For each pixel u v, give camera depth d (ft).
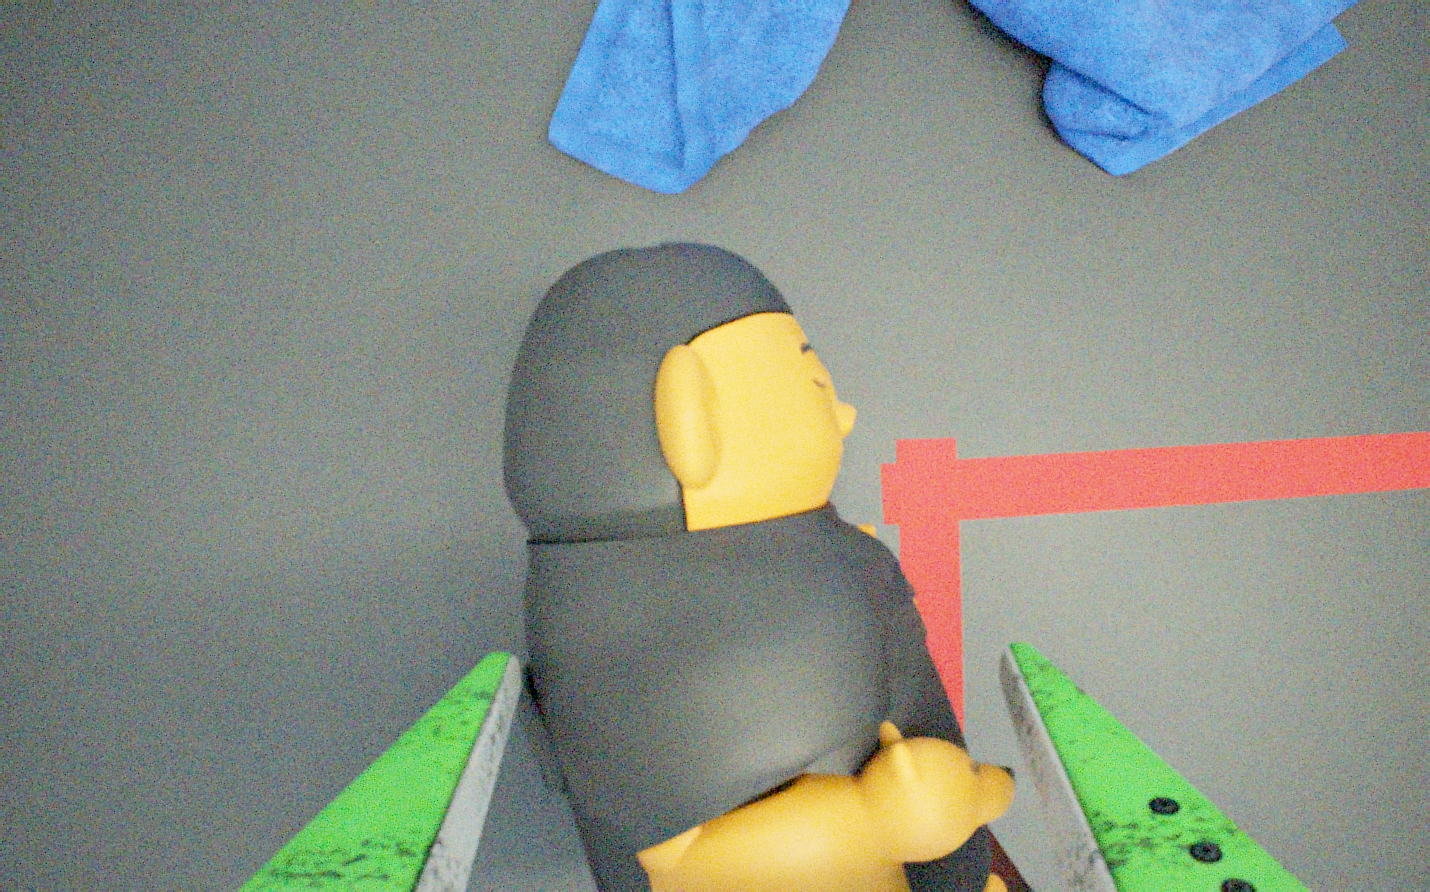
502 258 1.147
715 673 0.564
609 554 0.604
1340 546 1.133
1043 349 1.141
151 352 1.147
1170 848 0.441
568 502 0.616
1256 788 1.126
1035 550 1.135
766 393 0.625
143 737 1.134
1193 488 1.136
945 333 1.142
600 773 0.573
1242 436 1.138
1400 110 1.148
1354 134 1.147
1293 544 1.134
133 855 1.130
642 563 0.597
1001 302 1.143
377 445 1.142
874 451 1.139
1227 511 1.135
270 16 1.158
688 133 1.112
